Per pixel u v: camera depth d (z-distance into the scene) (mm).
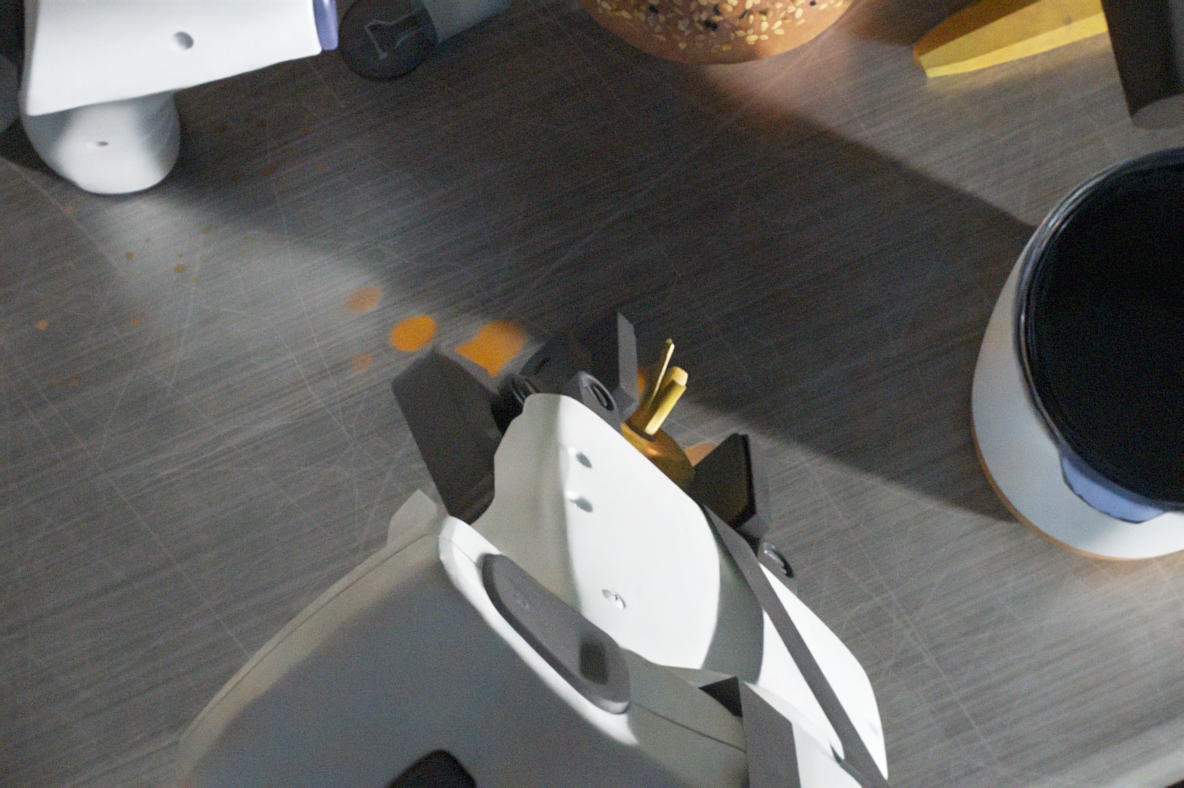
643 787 550
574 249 879
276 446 871
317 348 875
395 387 688
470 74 887
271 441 871
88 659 862
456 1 872
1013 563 867
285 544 867
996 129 885
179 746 573
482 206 881
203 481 869
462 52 888
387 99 885
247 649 862
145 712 860
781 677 655
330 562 866
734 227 881
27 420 871
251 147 883
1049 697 862
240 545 867
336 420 872
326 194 881
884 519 869
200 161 882
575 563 625
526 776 553
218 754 564
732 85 887
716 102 886
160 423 871
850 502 869
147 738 859
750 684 607
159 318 876
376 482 869
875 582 866
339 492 869
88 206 880
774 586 698
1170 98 787
